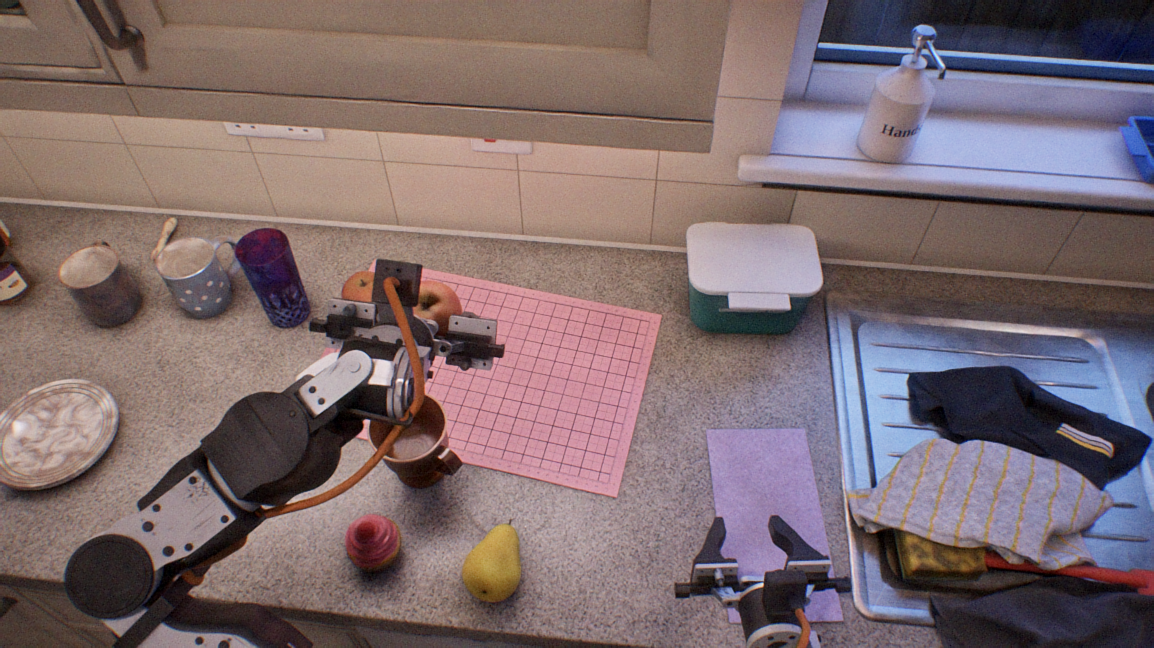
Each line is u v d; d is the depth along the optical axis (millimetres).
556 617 948
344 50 705
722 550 994
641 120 731
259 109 766
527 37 686
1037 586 948
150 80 752
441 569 983
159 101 770
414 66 711
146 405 1125
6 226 1338
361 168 1238
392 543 964
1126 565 986
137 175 1299
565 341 1188
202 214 1350
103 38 676
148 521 572
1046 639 891
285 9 689
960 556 953
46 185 1339
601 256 1293
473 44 690
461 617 948
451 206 1281
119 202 1353
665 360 1170
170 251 1184
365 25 693
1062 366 1167
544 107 730
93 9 654
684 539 1006
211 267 1163
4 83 772
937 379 1140
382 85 730
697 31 657
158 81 752
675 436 1094
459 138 1173
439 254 1297
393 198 1280
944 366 1168
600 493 1041
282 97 752
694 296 1150
